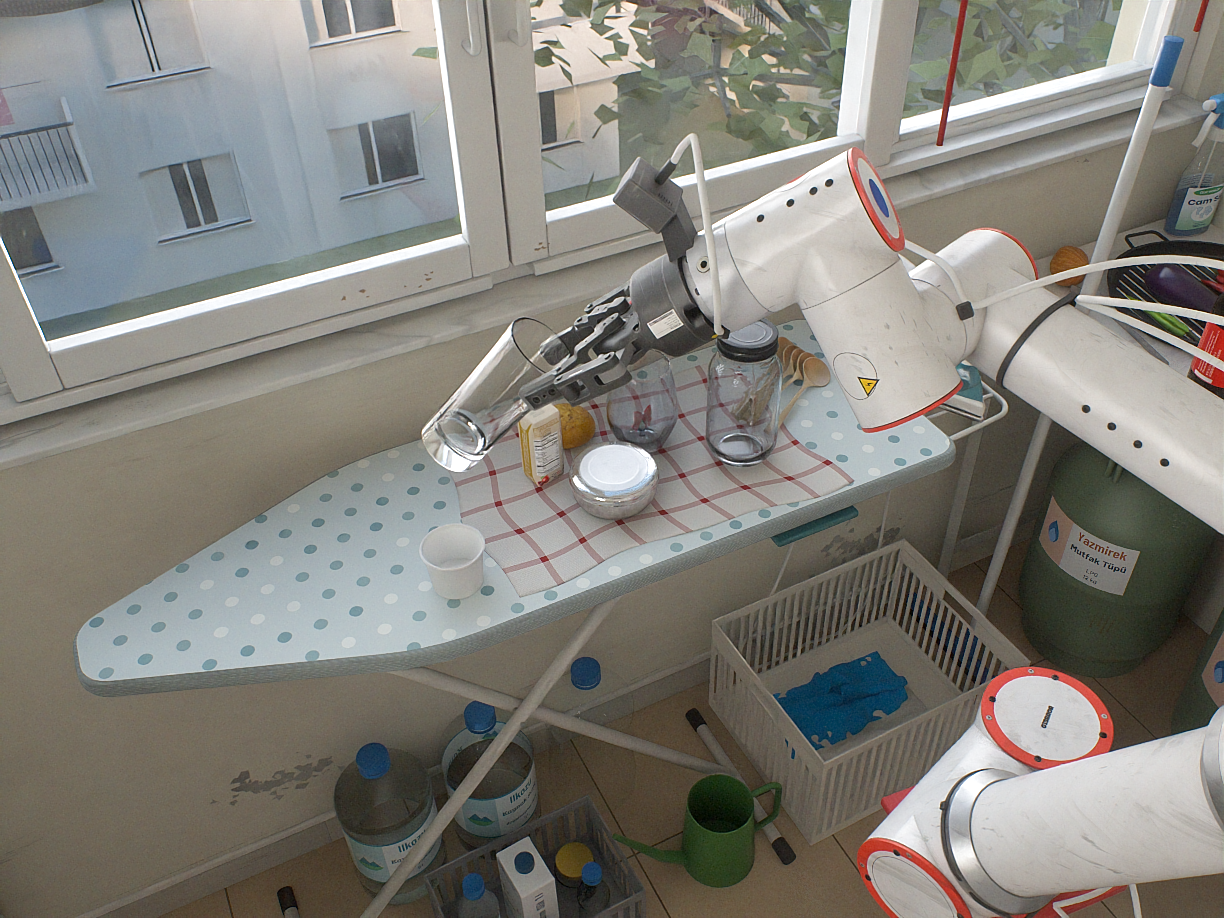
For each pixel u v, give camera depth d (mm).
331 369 1376
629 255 1554
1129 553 1980
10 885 1716
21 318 1216
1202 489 758
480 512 1364
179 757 1719
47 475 1341
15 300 1202
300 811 1928
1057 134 1807
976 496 2328
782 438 1455
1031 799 850
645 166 813
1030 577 2211
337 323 1392
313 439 1486
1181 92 1918
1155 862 753
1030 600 2222
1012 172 1725
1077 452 2078
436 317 1448
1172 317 1747
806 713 2166
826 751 2093
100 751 1638
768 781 2058
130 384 1315
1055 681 1060
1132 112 1863
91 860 1764
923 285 814
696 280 811
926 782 1009
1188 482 763
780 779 2076
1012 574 2455
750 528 1335
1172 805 724
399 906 1911
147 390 1344
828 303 783
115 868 1800
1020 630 2335
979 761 1002
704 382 1552
